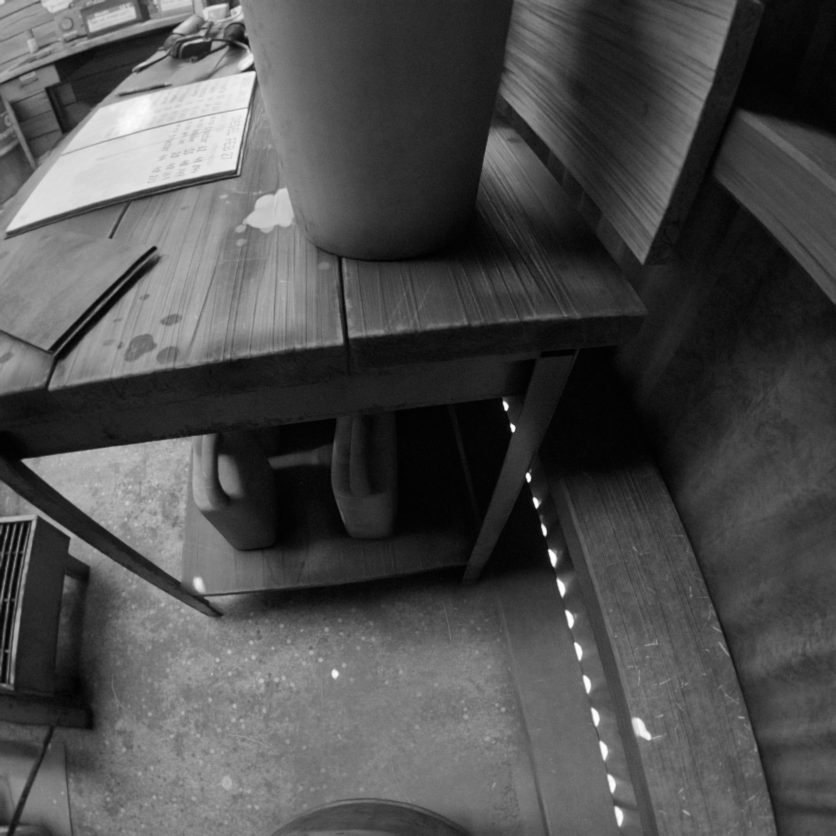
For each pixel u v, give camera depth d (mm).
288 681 929
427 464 1049
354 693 921
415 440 1084
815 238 180
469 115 279
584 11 284
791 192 187
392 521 890
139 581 1034
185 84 697
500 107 989
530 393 458
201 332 319
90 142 537
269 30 220
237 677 926
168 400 327
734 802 352
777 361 387
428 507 991
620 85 274
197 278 355
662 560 515
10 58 1901
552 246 382
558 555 1060
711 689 426
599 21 271
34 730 792
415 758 846
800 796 312
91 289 333
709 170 243
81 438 437
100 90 2335
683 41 200
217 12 1081
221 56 814
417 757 847
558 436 613
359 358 334
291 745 851
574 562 557
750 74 285
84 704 850
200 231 395
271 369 321
